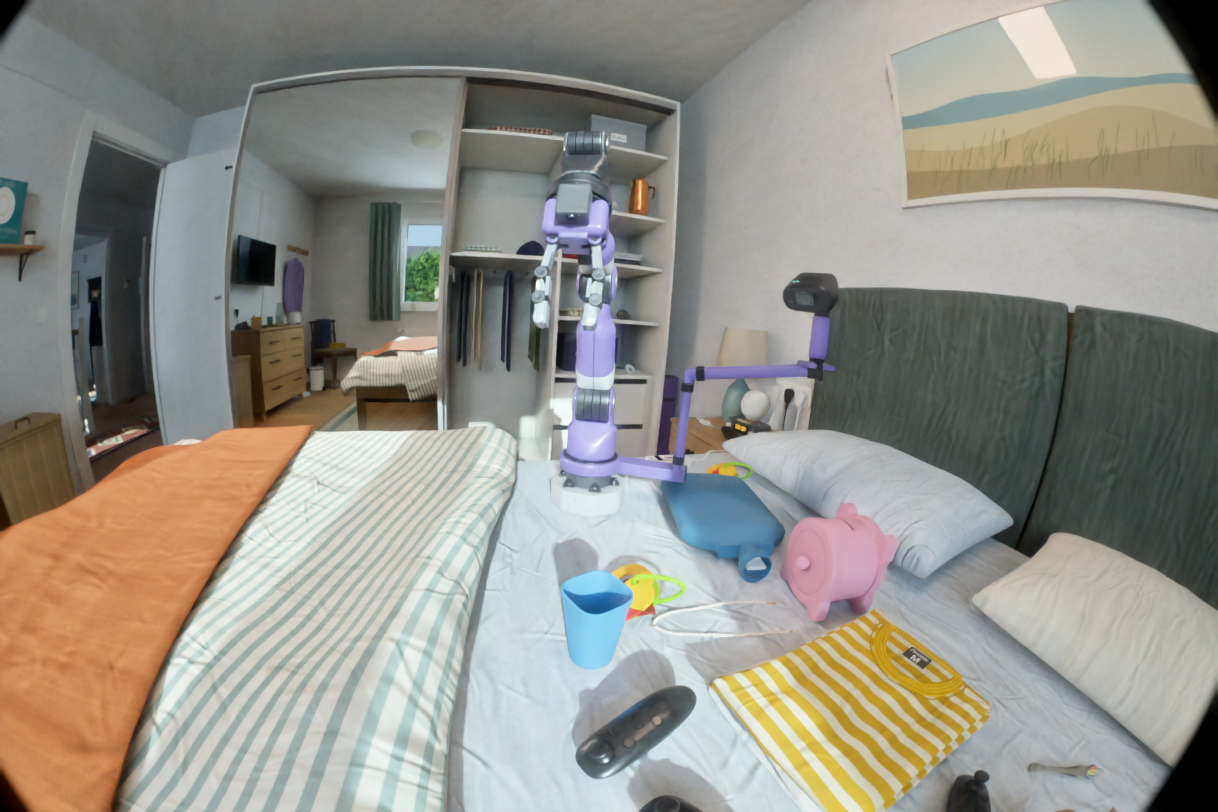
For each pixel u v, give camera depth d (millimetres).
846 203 1116
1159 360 200
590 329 365
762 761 246
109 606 185
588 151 380
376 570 399
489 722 294
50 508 567
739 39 1382
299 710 189
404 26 1314
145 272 2771
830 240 1218
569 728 297
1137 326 250
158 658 173
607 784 238
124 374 2738
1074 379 420
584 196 336
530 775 243
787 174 1384
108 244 2129
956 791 132
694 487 756
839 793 174
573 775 247
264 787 124
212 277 1714
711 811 206
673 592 518
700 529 609
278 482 586
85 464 998
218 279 1732
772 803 203
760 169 1547
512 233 2352
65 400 860
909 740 200
